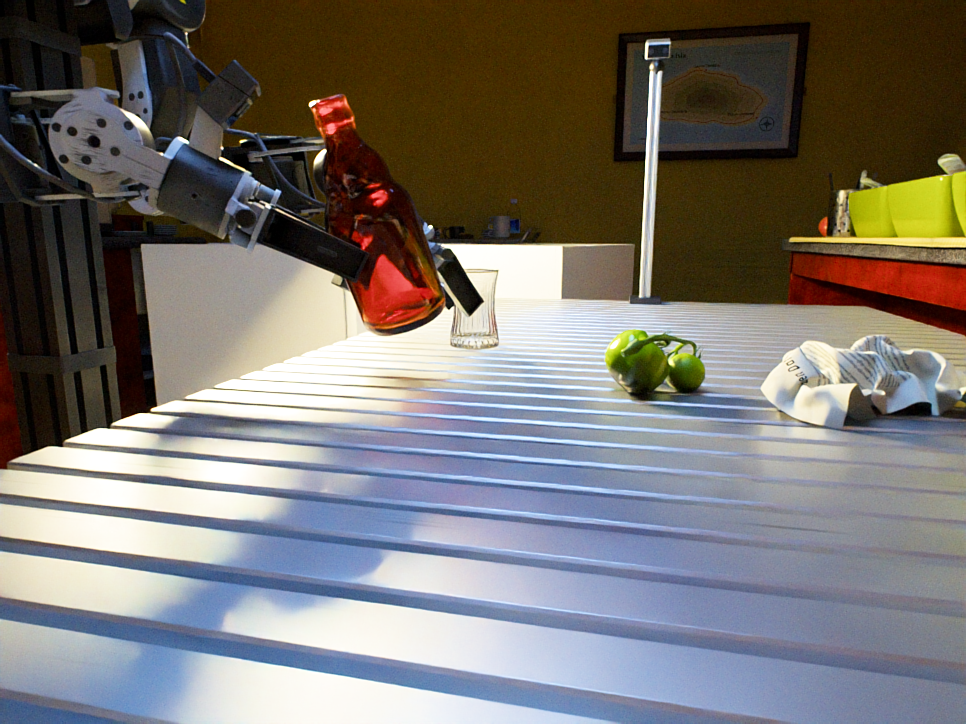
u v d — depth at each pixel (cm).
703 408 47.7
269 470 34.8
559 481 33.4
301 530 28.0
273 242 46.0
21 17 52.0
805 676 18.6
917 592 23.0
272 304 184.3
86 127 42.2
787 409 45.1
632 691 18.0
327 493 31.8
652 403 49.6
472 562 25.0
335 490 32.1
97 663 19.1
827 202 316.9
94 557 26.0
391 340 78.4
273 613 21.6
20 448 193.7
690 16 313.6
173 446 38.8
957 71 295.3
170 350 189.3
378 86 351.6
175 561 25.2
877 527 28.2
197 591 23.0
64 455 37.1
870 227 159.9
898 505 30.5
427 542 26.8
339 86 356.1
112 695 17.8
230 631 20.6
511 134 341.9
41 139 48.1
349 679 18.4
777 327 90.6
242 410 46.8
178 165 44.9
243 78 45.1
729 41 311.4
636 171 332.5
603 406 48.1
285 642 20.1
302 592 24.0
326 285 182.1
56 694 17.8
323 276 181.7
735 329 88.5
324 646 19.9
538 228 323.8
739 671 18.8
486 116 342.8
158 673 18.7
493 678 18.6
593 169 336.7
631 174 333.3
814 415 43.5
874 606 23.0
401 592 23.1
